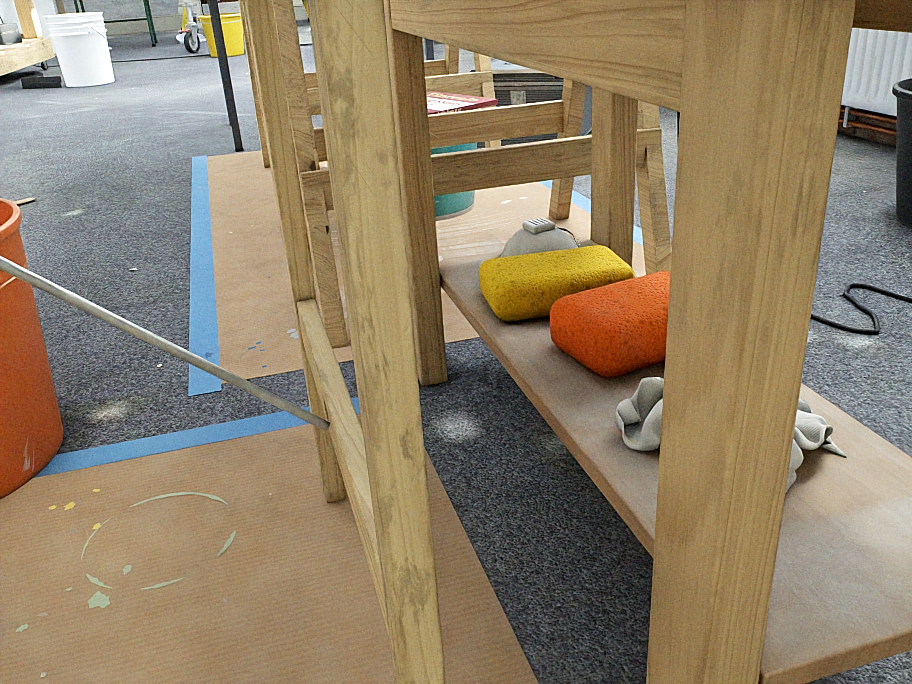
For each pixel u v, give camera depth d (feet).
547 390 2.563
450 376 3.793
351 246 0.991
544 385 2.594
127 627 2.453
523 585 2.518
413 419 1.116
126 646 2.384
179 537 2.829
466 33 2.182
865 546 1.831
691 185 1.229
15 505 3.061
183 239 5.988
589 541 2.685
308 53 17.826
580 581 2.519
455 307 4.521
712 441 1.302
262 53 2.284
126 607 2.531
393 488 1.153
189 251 5.723
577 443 2.282
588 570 2.561
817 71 1.037
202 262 5.476
